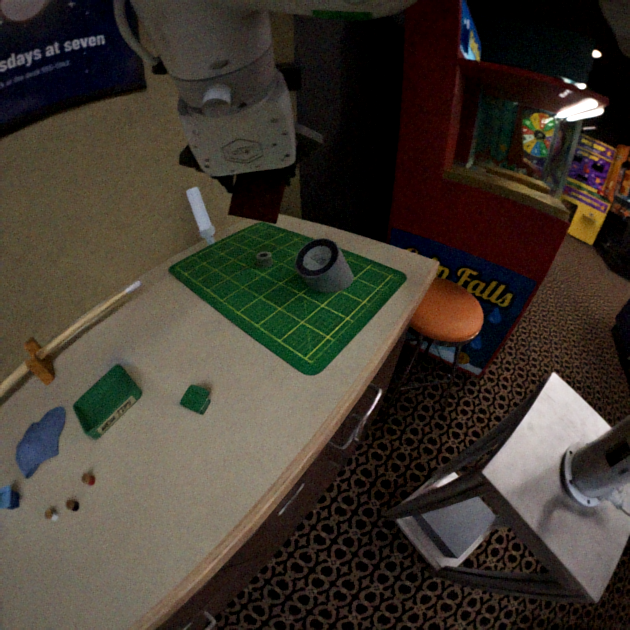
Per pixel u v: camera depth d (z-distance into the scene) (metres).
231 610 0.549
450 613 0.499
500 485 0.280
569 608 0.326
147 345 0.368
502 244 0.837
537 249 0.751
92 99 0.261
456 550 0.546
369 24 0.541
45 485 0.181
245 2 0.063
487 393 1.230
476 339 1.150
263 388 0.316
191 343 0.372
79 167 0.312
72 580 0.110
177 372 0.332
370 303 0.428
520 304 0.909
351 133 0.765
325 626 0.519
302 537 0.792
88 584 0.114
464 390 1.259
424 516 0.649
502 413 1.130
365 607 0.570
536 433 0.329
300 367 0.336
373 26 0.558
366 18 0.073
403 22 0.655
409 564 0.683
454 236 0.951
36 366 0.270
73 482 0.196
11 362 0.300
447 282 0.946
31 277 0.308
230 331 0.390
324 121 0.638
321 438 0.268
